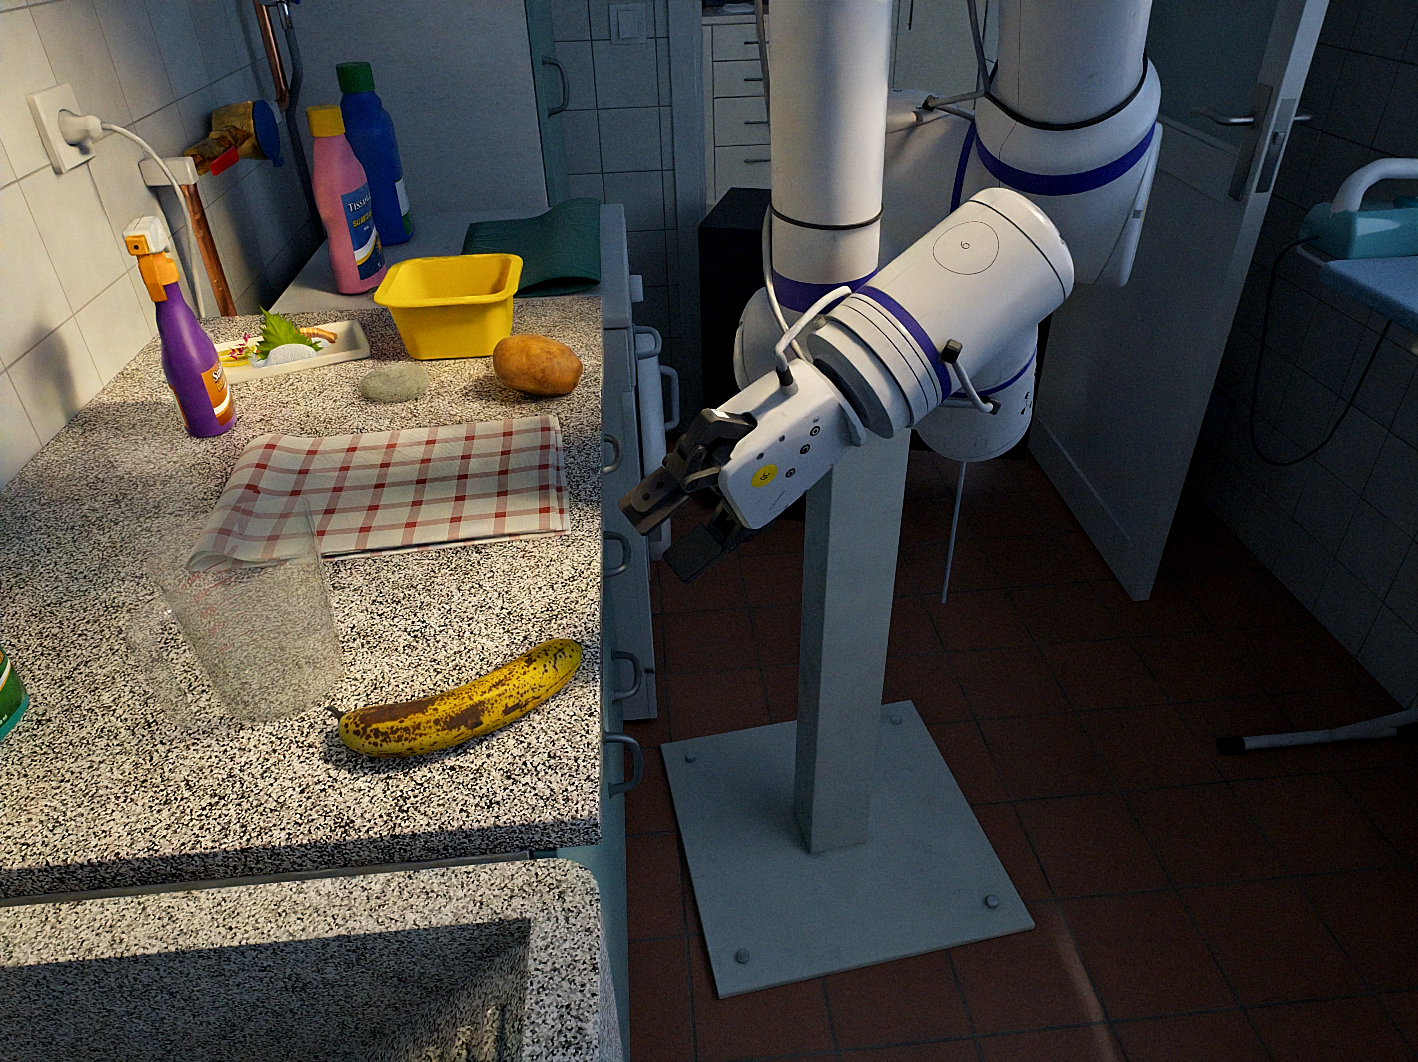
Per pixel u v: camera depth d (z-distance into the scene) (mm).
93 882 588
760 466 630
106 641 747
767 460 629
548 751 641
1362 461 1918
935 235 651
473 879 571
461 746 646
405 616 764
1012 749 1797
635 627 1731
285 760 640
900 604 2164
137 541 862
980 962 1446
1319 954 1443
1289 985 1404
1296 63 1519
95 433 1040
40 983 543
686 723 1873
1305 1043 1334
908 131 936
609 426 1496
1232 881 1551
